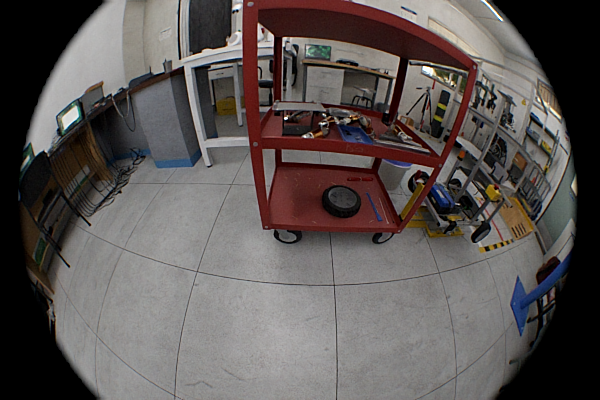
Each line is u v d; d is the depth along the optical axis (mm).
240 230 820
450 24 834
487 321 364
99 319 297
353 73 2010
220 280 631
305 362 426
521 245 650
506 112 671
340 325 527
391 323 513
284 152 1373
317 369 405
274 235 737
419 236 821
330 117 507
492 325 328
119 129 1121
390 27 183
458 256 705
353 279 664
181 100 888
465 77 218
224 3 691
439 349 375
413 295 588
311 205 725
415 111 2280
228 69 1642
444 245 769
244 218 875
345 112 591
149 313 453
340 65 1519
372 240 769
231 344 452
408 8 960
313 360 431
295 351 456
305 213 692
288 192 776
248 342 467
